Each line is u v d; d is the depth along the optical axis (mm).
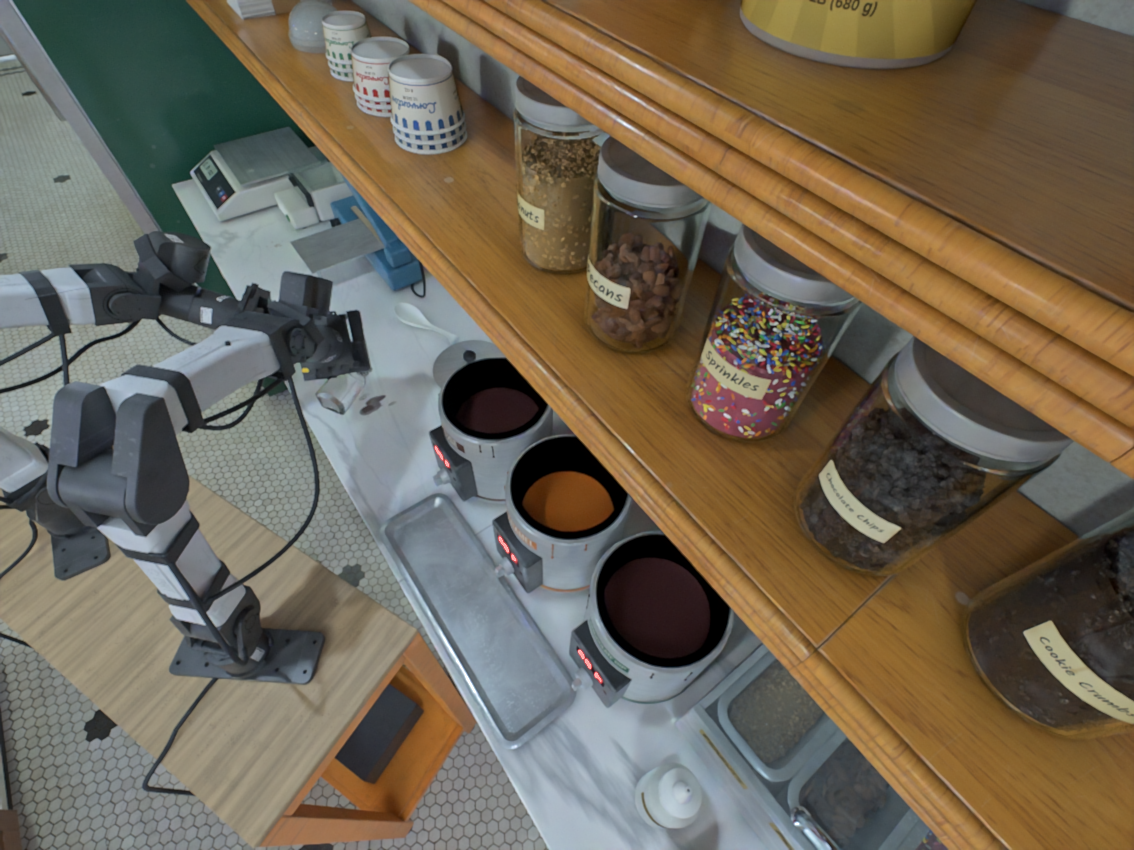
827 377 517
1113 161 207
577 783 704
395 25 967
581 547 704
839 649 369
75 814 1400
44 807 1406
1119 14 291
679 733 742
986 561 411
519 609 817
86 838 1373
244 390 2233
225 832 1388
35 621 813
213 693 765
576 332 541
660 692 686
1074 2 302
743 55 256
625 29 270
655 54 253
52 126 3408
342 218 1313
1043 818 318
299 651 792
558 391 498
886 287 203
